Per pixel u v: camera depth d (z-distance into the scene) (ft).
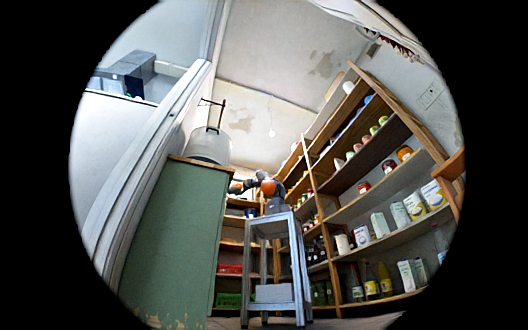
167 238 2.509
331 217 5.154
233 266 7.090
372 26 2.271
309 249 6.683
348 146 5.889
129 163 2.291
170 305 1.996
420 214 2.904
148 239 2.392
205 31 4.695
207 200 3.150
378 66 5.722
